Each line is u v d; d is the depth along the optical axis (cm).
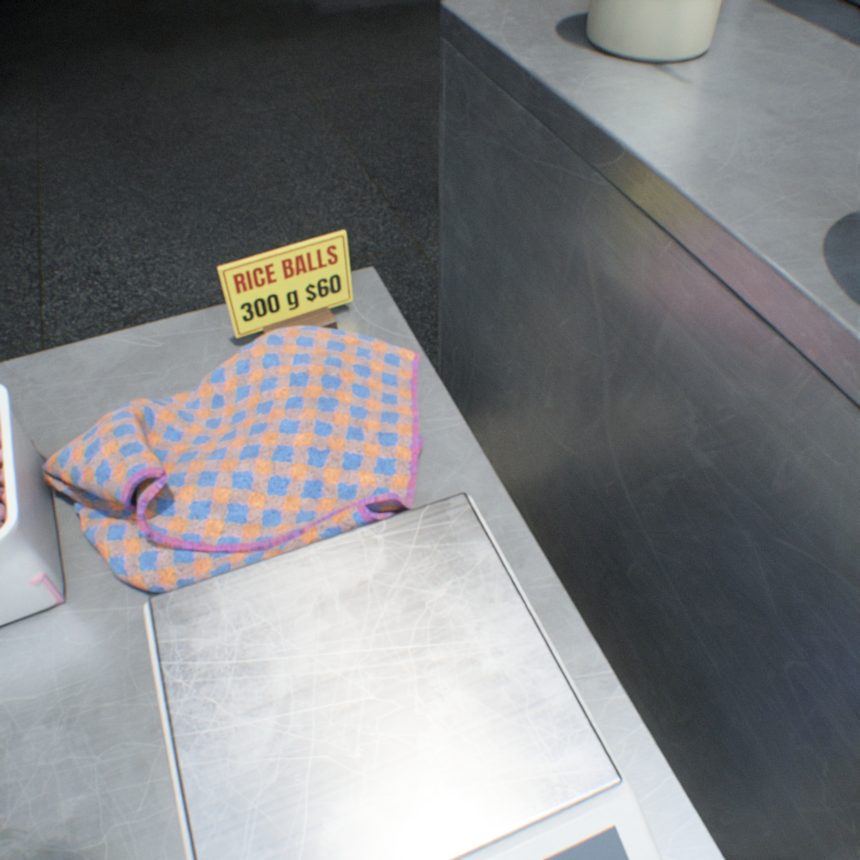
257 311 58.6
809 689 40.6
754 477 40.1
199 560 43.4
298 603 38.0
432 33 282.3
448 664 35.7
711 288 39.0
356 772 32.2
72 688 40.6
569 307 55.1
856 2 60.0
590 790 31.6
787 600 40.3
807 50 53.0
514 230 60.2
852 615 35.7
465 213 69.3
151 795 36.7
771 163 41.1
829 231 36.3
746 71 50.1
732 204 38.1
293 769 32.3
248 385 53.1
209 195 200.2
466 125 63.1
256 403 51.7
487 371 76.2
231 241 184.5
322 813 31.0
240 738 33.2
